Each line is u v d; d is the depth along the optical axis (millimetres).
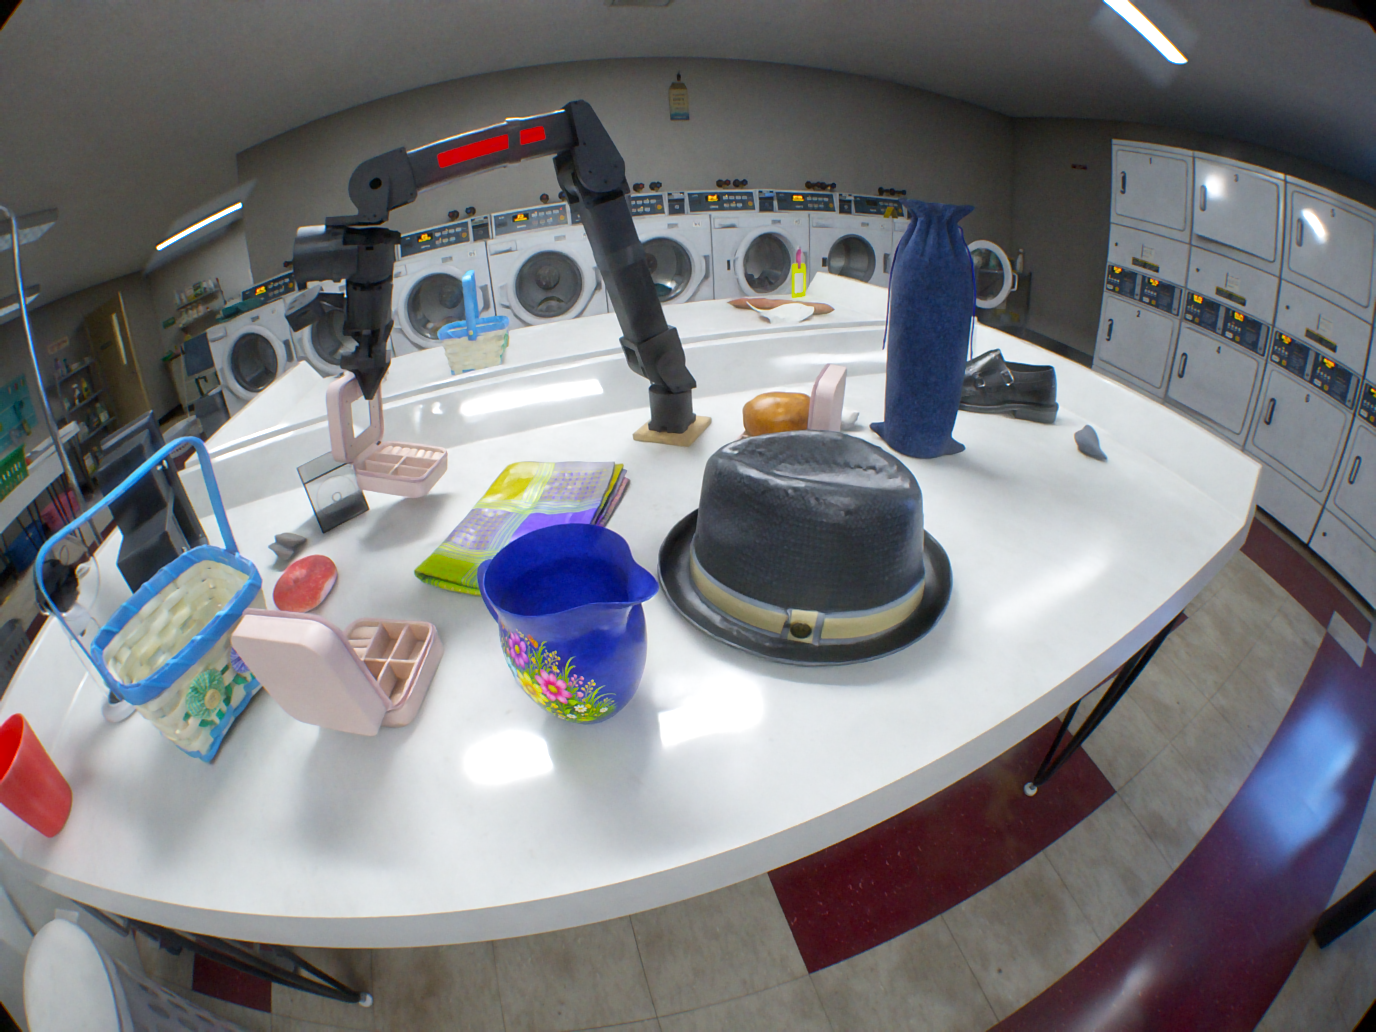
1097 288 3615
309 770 308
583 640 300
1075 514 538
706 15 2184
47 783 165
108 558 455
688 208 3399
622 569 350
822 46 2691
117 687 209
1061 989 566
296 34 1190
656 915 885
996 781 1052
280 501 689
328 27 1275
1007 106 3382
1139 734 1039
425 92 2695
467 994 699
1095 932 645
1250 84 798
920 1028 598
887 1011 647
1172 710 1064
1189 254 1919
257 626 266
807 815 291
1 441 1818
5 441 1886
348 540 581
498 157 461
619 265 593
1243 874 549
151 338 4718
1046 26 1473
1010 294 4778
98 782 230
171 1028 210
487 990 714
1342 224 707
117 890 154
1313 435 1326
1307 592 1238
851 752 327
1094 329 3805
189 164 1977
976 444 702
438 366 1248
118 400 3855
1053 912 727
